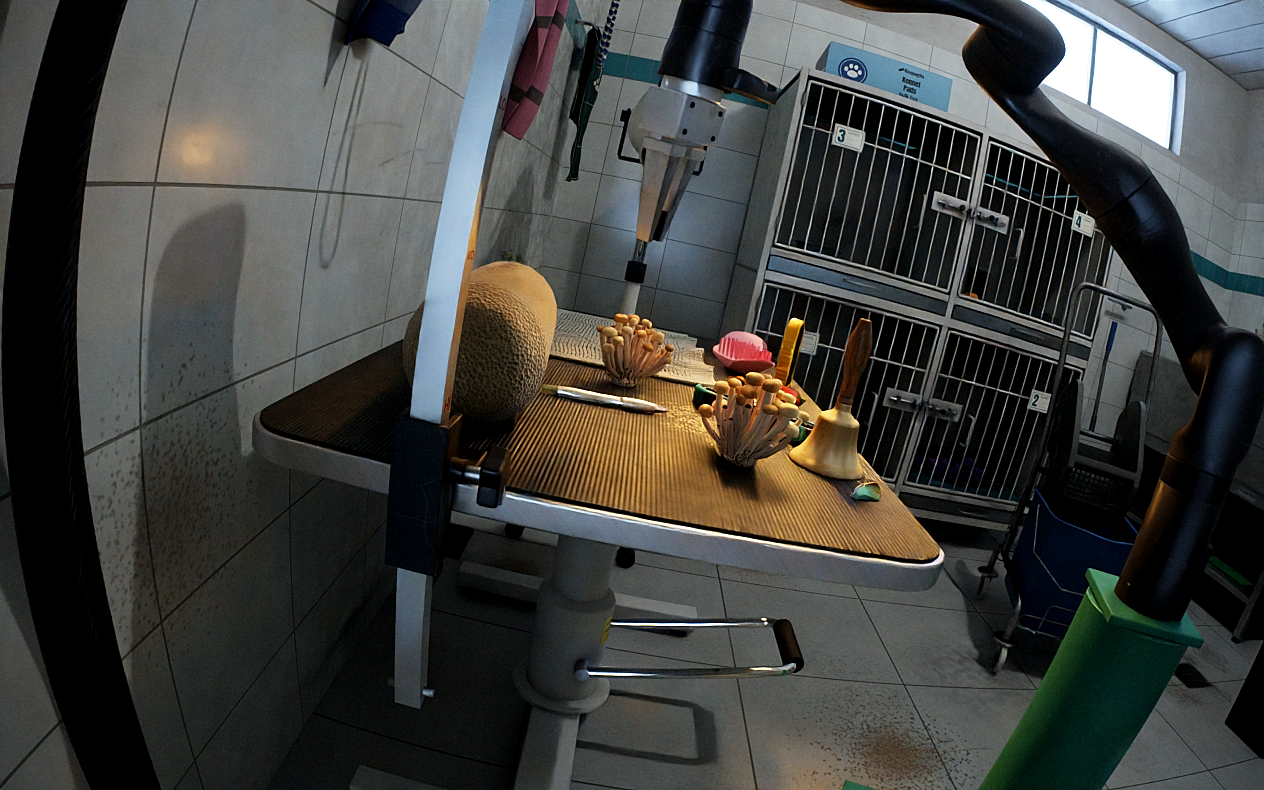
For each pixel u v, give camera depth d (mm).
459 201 398
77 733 197
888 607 1741
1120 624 570
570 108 2312
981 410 2756
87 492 312
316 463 474
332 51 611
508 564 1574
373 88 748
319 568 913
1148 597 578
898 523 579
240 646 666
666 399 843
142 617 461
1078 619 648
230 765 628
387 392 628
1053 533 1443
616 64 2425
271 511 731
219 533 605
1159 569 571
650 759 1033
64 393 194
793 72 2435
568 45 1935
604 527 488
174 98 385
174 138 403
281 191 606
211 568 592
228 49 430
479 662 1187
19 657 286
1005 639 1468
